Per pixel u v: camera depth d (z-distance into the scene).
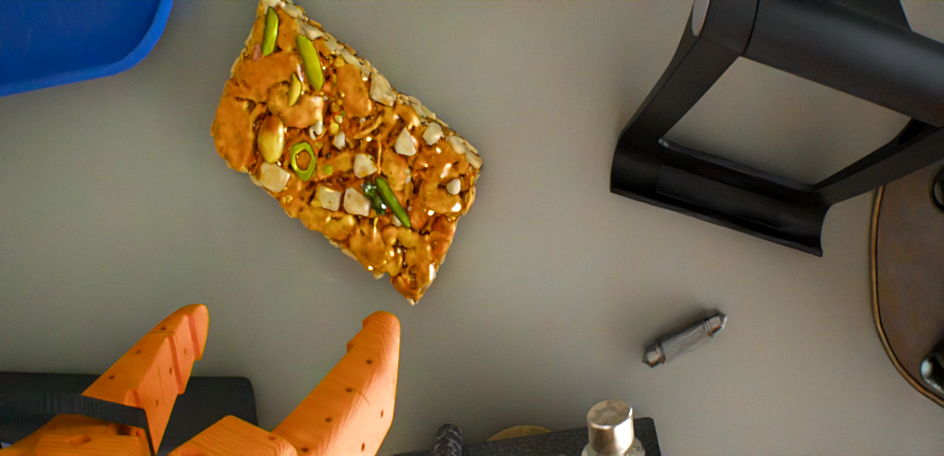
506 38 0.310
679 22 0.304
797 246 0.311
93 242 0.341
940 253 0.297
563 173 0.321
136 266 0.342
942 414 0.336
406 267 0.324
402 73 0.315
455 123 0.319
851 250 0.321
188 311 0.237
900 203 0.306
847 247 0.320
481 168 0.322
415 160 0.311
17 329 0.354
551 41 0.309
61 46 0.311
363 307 0.340
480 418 0.349
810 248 0.311
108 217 0.338
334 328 0.343
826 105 0.307
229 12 0.314
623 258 0.328
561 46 0.309
